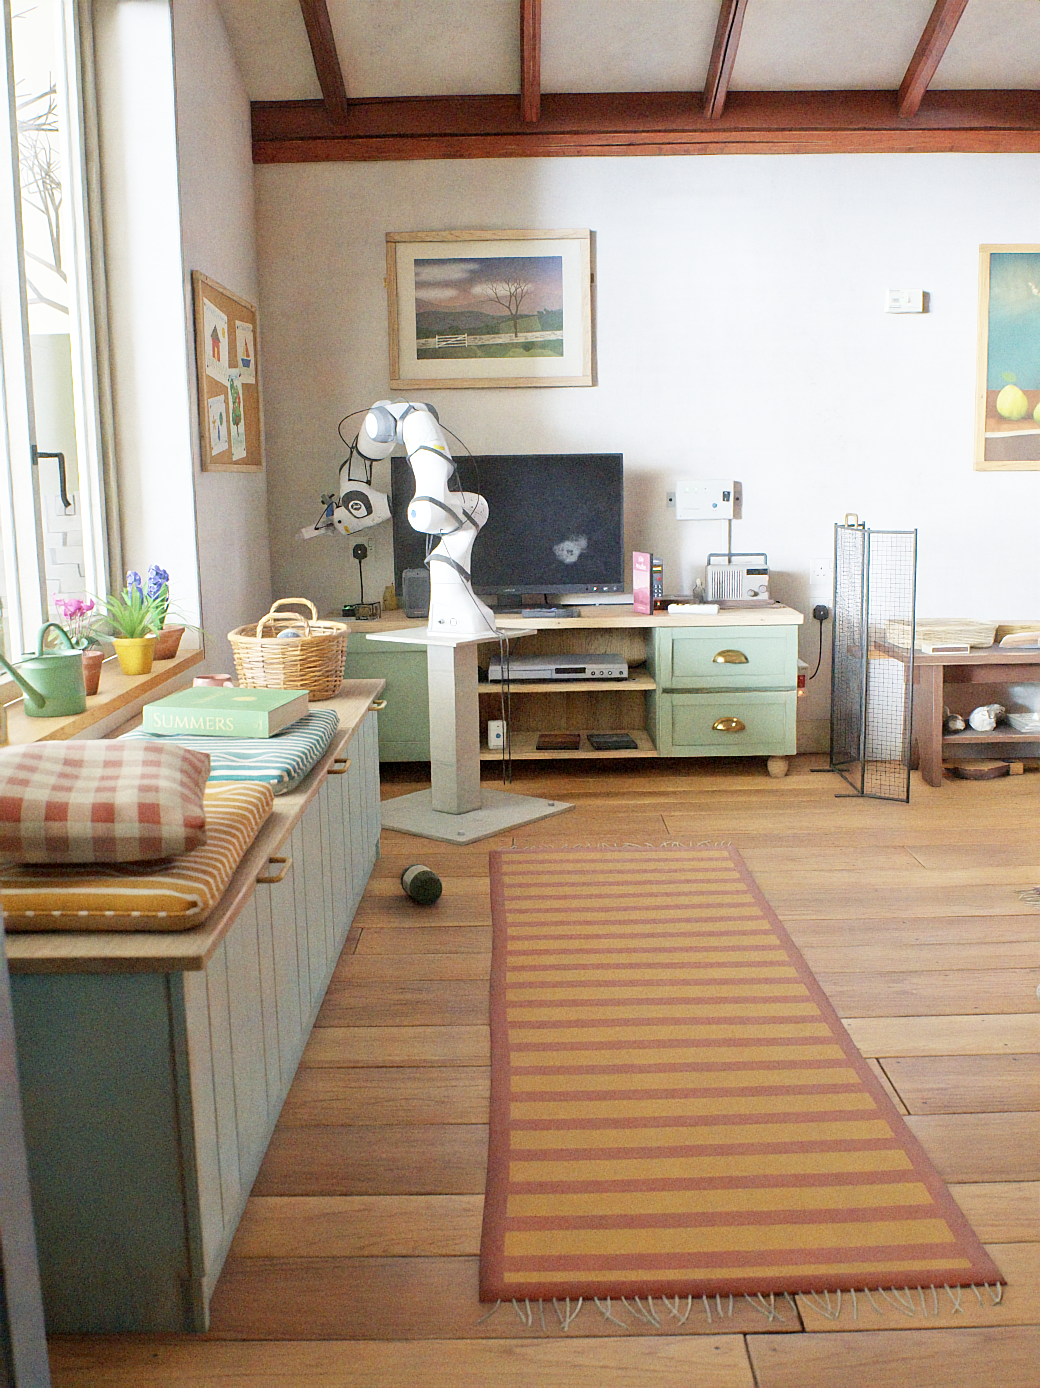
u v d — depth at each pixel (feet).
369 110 13.729
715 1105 6.576
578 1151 6.158
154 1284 4.838
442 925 9.383
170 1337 4.853
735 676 13.382
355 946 9.003
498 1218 5.601
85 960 4.603
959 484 14.424
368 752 10.215
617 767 14.348
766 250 14.024
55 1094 4.714
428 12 12.423
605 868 10.611
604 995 8.015
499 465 13.815
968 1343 4.724
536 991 8.090
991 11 12.458
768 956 8.608
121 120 10.714
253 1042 5.785
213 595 11.862
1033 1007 7.720
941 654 12.882
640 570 13.604
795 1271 5.169
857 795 12.817
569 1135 6.310
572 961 8.582
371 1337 4.846
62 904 4.798
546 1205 5.696
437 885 9.797
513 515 13.900
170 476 11.189
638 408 14.300
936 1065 6.999
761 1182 5.840
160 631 10.616
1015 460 14.312
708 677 13.385
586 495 13.863
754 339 14.175
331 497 13.721
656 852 11.028
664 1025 7.552
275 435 14.360
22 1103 4.721
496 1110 6.579
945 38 12.457
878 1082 6.791
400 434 12.125
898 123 13.736
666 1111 6.525
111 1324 4.866
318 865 7.697
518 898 9.897
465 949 8.897
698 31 12.743
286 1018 6.563
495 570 13.995
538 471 13.824
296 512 14.496
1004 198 13.924
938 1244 5.325
